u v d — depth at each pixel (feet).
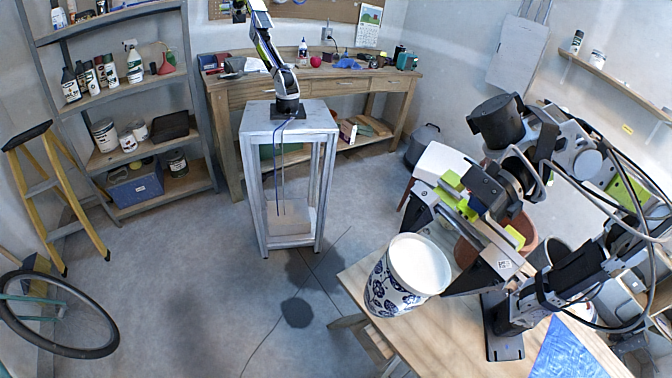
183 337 2.791
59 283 1.981
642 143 2.058
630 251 0.496
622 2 1.377
